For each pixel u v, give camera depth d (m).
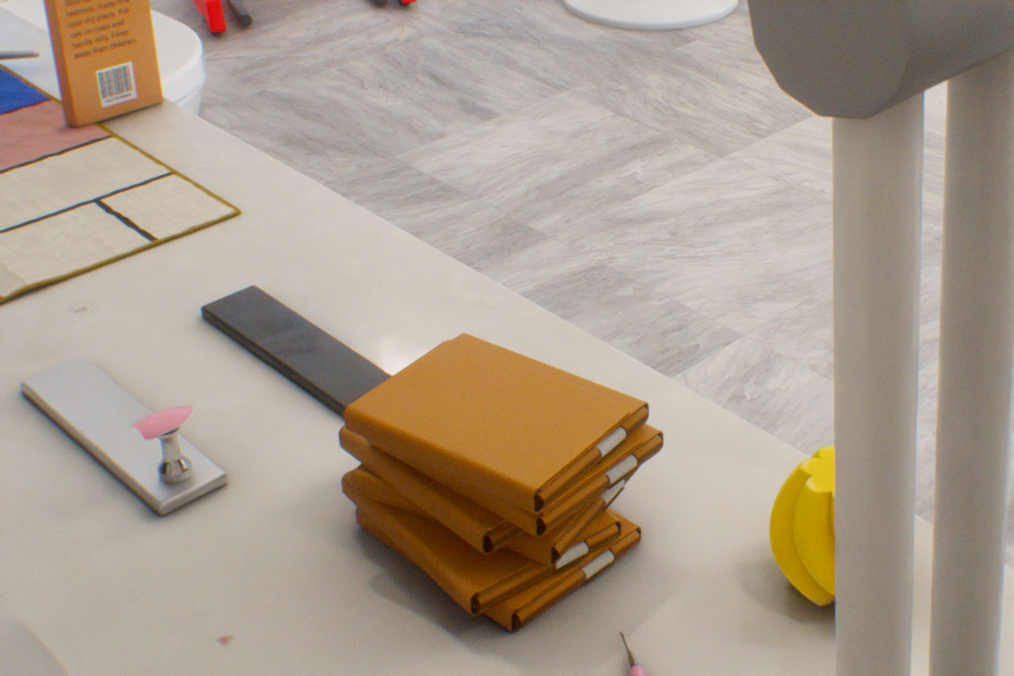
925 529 0.641
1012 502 1.830
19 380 0.740
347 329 0.781
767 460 0.683
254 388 0.734
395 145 2.712
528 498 0.552
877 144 0.158
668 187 2.566
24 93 1.042
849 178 0.162
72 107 0.983
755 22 0.158
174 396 0.728
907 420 0.176
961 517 0.200
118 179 0.927
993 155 0.176
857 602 0.188
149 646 0.582
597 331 2.170
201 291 0.814
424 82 2.962
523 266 2.333
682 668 0.571
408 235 0.868
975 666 0.212
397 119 2.810
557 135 2.748
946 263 0.186
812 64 0.154
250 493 0.663
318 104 2.870
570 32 3.194
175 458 0.657
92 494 0.663
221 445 0.694
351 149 2.698
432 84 2.953
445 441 0.577
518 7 3.326
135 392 0.731
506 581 0.582
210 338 0.773
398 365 0.751
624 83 2.956
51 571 0.619
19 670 0.316
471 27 3.220
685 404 0.722
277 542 0.635
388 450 0.608
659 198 2.531
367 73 3.002
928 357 2.109
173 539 0.637
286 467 0.680
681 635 0.586
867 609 0.188
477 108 2.853
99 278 0.826
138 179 0.927
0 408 0.720
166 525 0.645
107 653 0.579
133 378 0.742
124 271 0.833
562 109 2.848
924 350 2.124
